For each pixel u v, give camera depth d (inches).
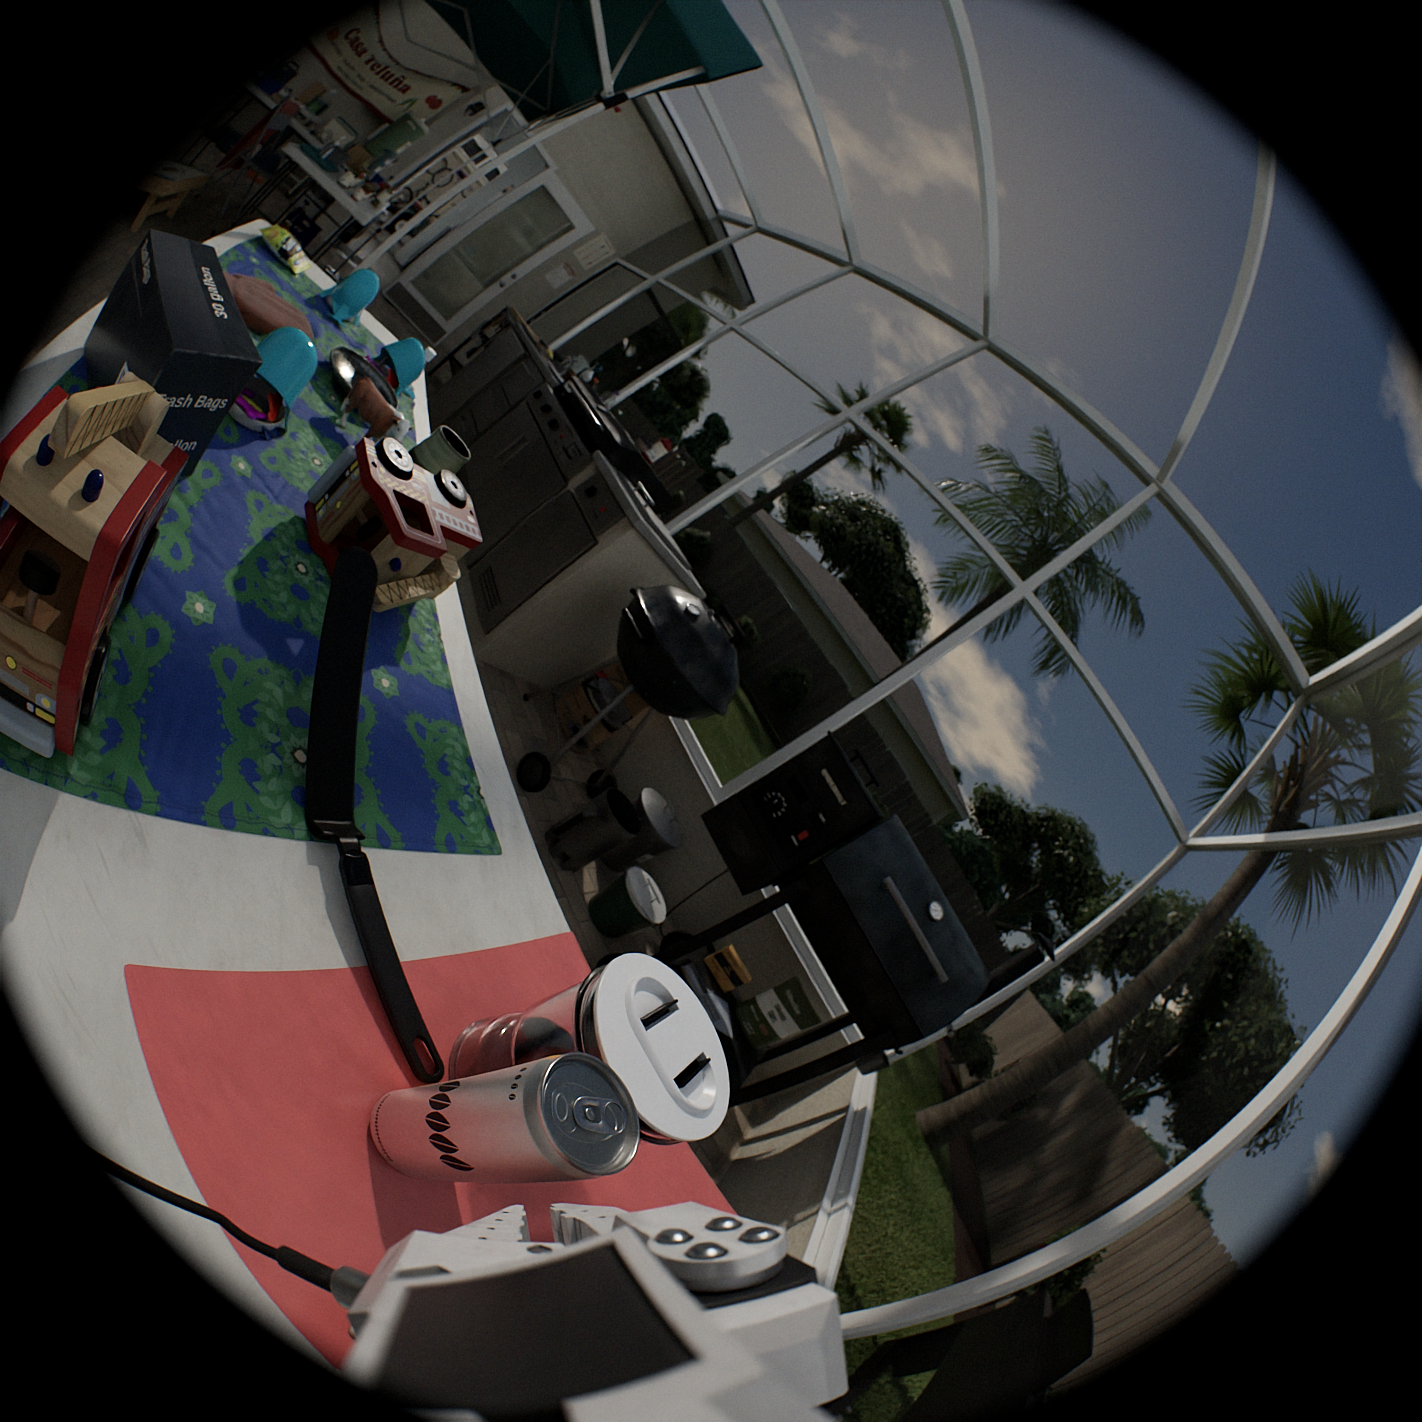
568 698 94.51
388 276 139.99
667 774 91.77
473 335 122.81
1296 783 101.69
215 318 6.14
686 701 70.58
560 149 104.21
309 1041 6.45
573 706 93.56
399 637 18.03
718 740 207.04
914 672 82.58
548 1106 5.51
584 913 65.24
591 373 124.36
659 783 91.85
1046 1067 111.45
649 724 95.54
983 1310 47.46
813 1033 61.91
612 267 160.35
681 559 87.89
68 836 3.01
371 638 16.29
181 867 5.79
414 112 45.34
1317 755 97.28
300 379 13.16
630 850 77.31
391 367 27.95
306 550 14.46
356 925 9.34
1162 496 72.56
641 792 79.65
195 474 9.33
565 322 178.40
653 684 69.45
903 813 372.91
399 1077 7.84
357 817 11.77
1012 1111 156.91
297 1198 3.29
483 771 18.85
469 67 42.37
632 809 72.47
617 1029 8.54
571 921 61.60
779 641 443.31
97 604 3.29
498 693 79.17
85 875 3.15
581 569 74.80
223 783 7.91
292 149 21.06
